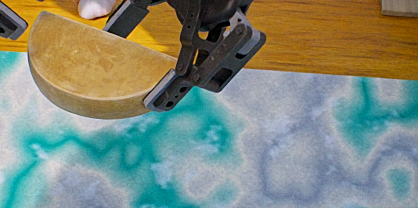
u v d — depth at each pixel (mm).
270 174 1137
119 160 1143
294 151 1162
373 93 1231
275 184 1128
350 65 1268
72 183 1112
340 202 1113
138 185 1117
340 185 1130
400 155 1163
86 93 751
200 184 1124
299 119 1197
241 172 1138
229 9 718
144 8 796
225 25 736
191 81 723
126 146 1158
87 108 756
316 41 1296
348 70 1262
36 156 1137
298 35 1303
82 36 789
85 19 1309
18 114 1183
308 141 1173
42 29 797
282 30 1308
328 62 1270
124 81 757
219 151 1158
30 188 1106
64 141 1152
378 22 1327
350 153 1163
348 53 1283
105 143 1159
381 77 1256
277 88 1231
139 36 1290
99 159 1143
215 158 1151
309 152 1162
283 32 1306
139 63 768
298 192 1121
